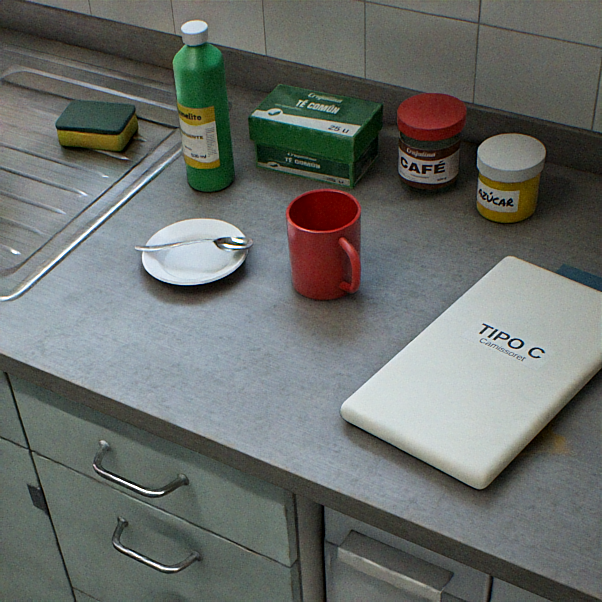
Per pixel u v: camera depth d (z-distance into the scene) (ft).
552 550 3.441
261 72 5.243
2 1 5.881
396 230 4.533
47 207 4.906
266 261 4.495
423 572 4.000
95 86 5.502
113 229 4.742
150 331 4.296
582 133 4.545
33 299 4.497
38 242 4.763
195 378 4.102
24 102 5.516
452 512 3.577
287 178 4.845
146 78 5.513
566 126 4.580
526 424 3.674
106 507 4.752
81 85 5.536
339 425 3.874
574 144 4.595
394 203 4.650
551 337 3.922
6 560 5.699
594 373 3.842
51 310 4.441
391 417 3.758
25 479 5.003
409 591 4.033
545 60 4.461
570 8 4.273
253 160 4.960
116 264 4.586
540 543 3.462
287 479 3.798
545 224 4.457
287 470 3.768
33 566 5.561
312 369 4.067
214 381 4.081
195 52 4.434
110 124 5.087
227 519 4.280
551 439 3.730
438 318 4.055
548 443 3.720
